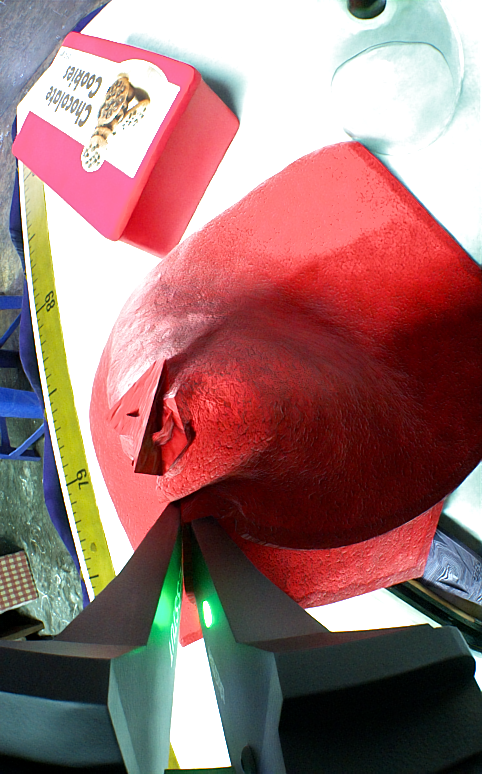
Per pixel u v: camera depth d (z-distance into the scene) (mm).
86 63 204
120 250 247
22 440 1522
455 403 148
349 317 173
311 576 138
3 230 1654
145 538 98
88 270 259
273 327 145
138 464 95
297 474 121
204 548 96
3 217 1662
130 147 183
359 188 175
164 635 83
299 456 117
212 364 112
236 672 70
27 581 1462
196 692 217
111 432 219
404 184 176
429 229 167
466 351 154
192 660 219
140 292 183
